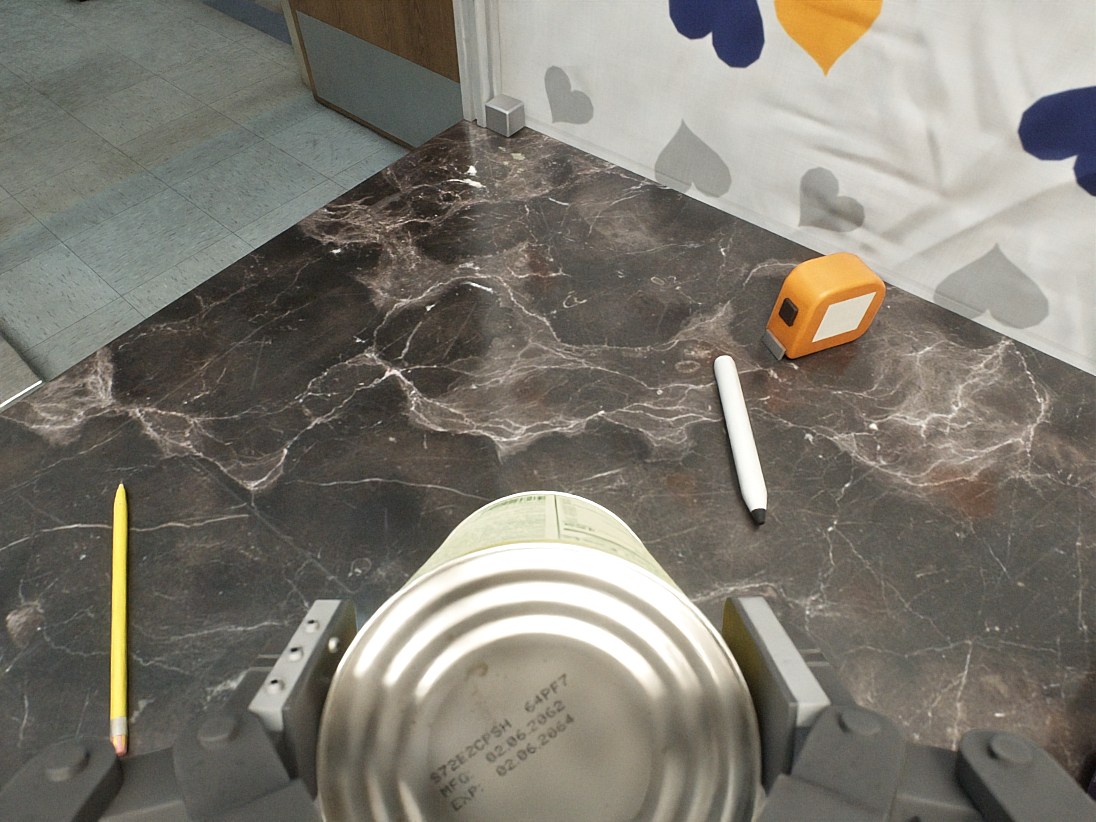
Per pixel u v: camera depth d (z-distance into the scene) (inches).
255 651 14.62
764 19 18.99
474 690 4.67
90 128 79.76
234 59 89.98
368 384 19.15
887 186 19.83
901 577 15.69
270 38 93.68
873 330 20.49
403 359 19.72
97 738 3.76
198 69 88.37
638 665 4.66
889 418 18.48
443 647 4.67
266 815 3.01
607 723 4.66
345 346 20.02
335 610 5.23
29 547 16.06
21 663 14.39
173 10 99.60
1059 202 17.26
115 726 13.37
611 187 24.82
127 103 83.21
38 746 13.40
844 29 17.88
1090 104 15.56
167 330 20.41
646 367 19.56
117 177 73.61
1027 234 18.24
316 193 71.68
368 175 73.65
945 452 17.81
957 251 19.74
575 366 19.57
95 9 100.20
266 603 15.27
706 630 4.68
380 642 4.66
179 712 13.84
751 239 23.06
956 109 17.42
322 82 79.19
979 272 19.72
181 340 20.16
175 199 71.12
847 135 19.62
